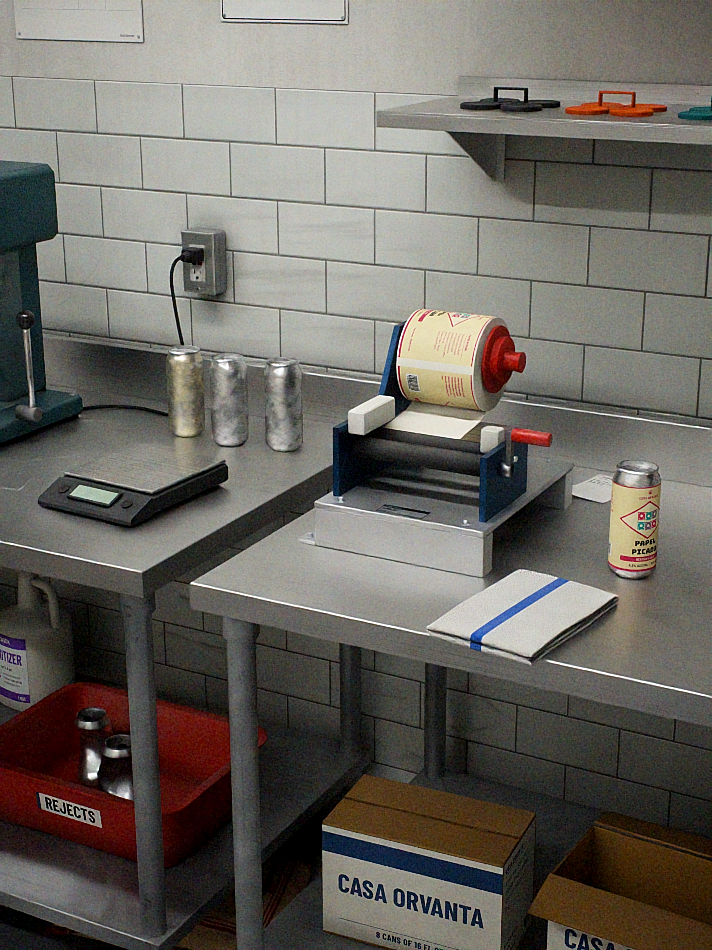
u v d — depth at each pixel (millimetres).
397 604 2047
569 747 2825
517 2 2467
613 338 2554
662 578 2130
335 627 2024
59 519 2361
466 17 2515
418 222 2664
